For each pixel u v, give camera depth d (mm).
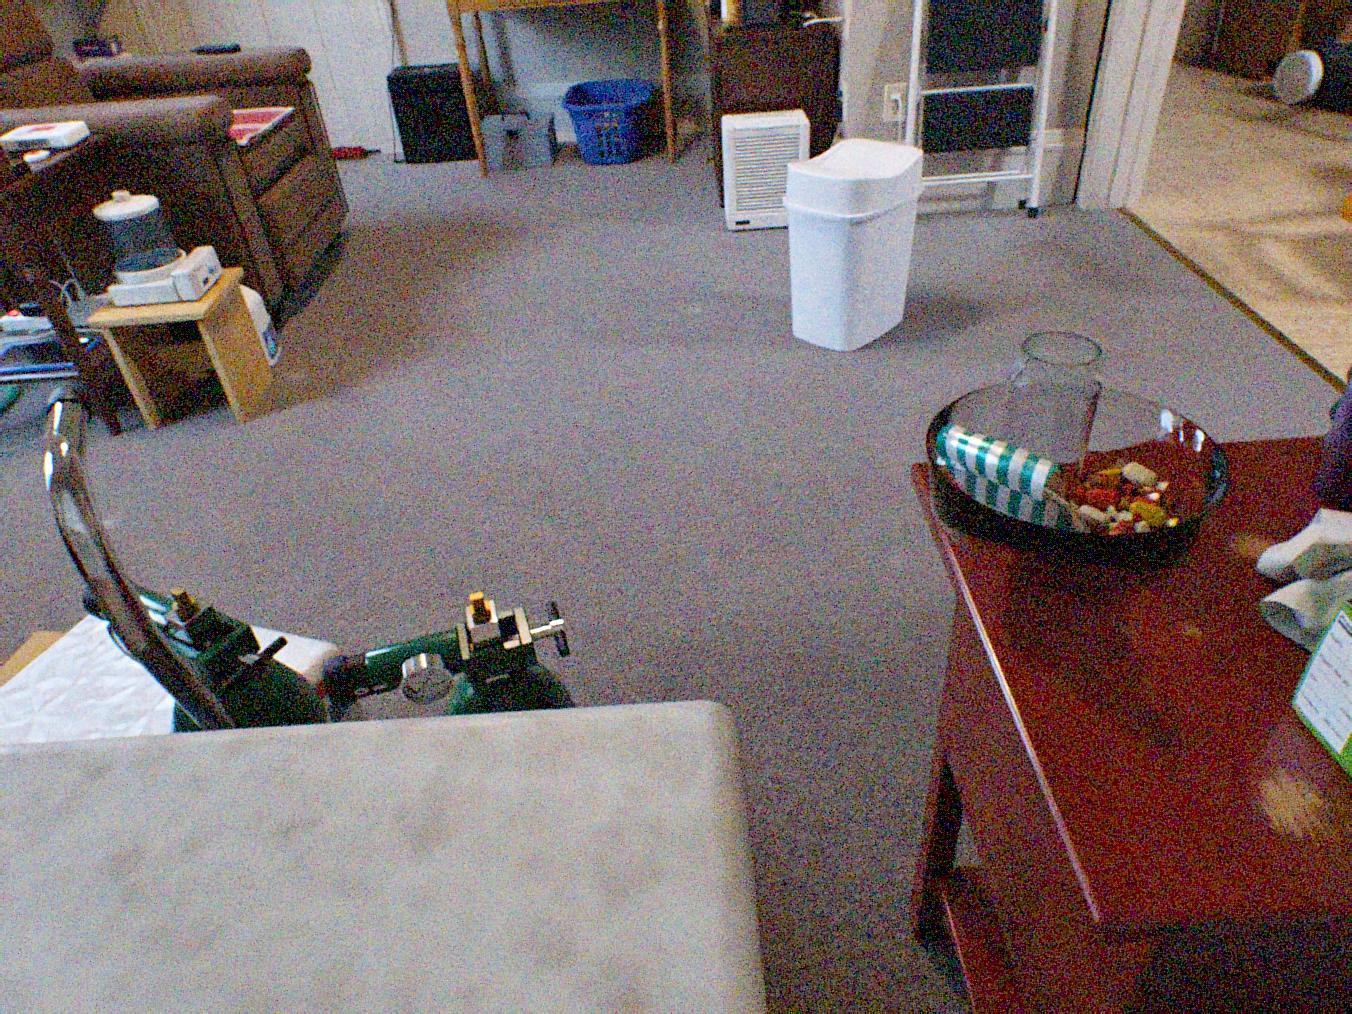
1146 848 475
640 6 3877
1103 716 544
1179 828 483
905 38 2827
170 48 3960
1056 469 557
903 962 1105
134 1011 79
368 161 4106
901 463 1947
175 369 2295
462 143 3974
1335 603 564
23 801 98
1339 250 2671
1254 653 576
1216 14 4493
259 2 3866
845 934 1137
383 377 2417
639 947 81
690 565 1722
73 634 937
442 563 1775
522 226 3292
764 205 3057
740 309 2615
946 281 2678
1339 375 2119
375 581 1744
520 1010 77
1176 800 496
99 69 2809
